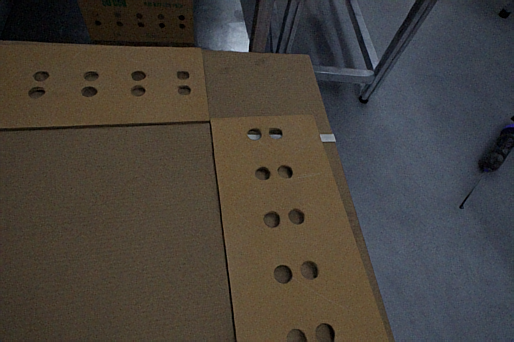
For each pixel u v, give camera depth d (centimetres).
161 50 43.1
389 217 98.6
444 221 101.0
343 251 31.7
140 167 33.6
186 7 84.5
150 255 29.0
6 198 29.7
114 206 30.9
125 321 25.9
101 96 37.3
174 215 31.4
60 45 41.7
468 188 109.8
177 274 28.5
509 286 92.5
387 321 29.5
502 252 98.3
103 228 29.6
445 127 124.4
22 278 26.4
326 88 125.7
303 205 33.8
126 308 26.4
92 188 31.5
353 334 27.7
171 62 42.1
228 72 43.9
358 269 30.9
